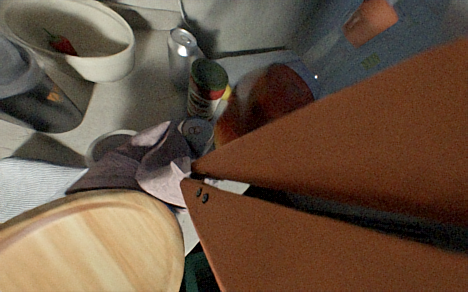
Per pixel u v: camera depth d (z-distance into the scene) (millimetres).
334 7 808
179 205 129
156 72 339
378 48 770
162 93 326
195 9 422
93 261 92
